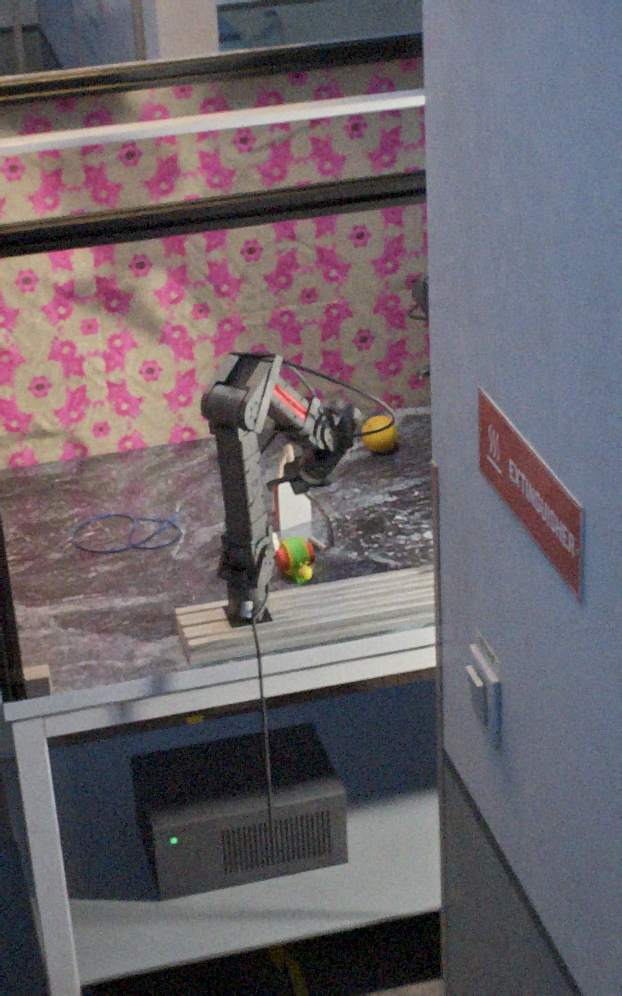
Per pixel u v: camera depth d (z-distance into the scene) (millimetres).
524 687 2030
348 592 3160
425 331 3844
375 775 3841
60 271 3591
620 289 1586
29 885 3581
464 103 1918
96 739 4425
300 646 3092
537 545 1902
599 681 1791
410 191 2790
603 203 1593
